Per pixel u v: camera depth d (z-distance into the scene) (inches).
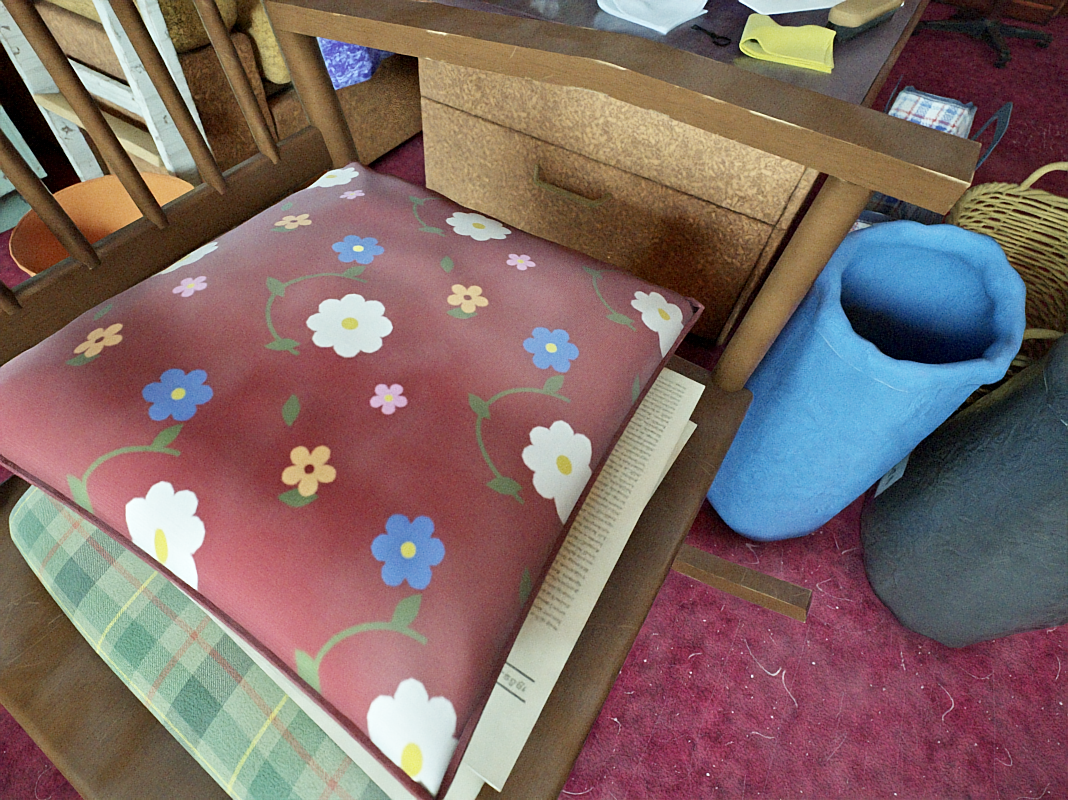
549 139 38.39
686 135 32.99
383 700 9.50
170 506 10.84
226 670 12.48
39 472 12.09
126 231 16.97
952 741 27.56
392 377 12.60
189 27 33.82
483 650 10.21
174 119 17.15
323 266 14.54
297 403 11.93
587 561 13.56
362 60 42.57
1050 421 22.08
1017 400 24.19
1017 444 23.28
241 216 19.60
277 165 20.12
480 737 11.04
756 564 32.72
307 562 10.32
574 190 39.97
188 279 13.91
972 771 26.83
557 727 13.49
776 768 26.65
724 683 28.82
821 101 13.63
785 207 32.66
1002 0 77.38
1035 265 42.13
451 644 9.94
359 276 14.42
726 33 32.64
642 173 36.16
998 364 20.71
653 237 38.84
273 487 10.97
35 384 12.25
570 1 34.95
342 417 11.90
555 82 15.34
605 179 37.97
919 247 26.93
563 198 40.98
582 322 14.59
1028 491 22.58
